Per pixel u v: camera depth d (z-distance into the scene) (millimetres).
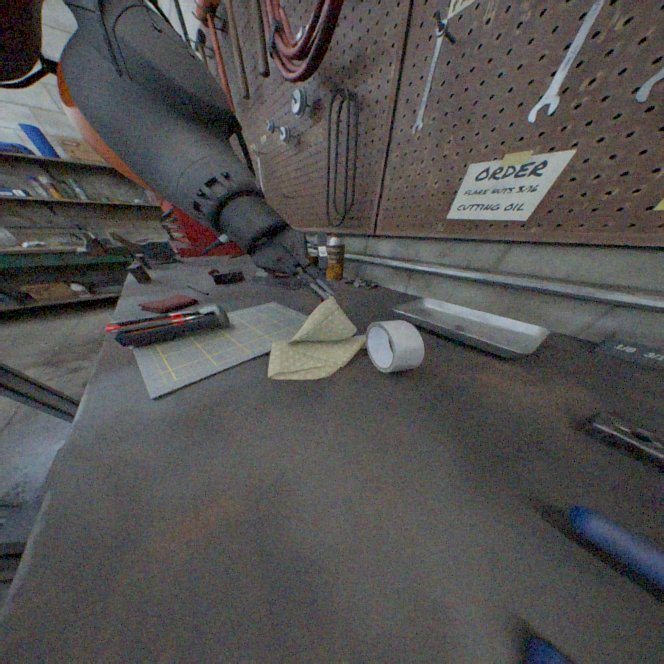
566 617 102
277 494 148
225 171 197
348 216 648
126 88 156
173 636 97
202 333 363
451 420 207
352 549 123
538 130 299
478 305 495
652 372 281
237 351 312
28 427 984
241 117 841
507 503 145
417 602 106
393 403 227
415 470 164
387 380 261
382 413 214
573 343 351
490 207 378
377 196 541
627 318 330
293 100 554
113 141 181
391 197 513
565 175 299
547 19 256
